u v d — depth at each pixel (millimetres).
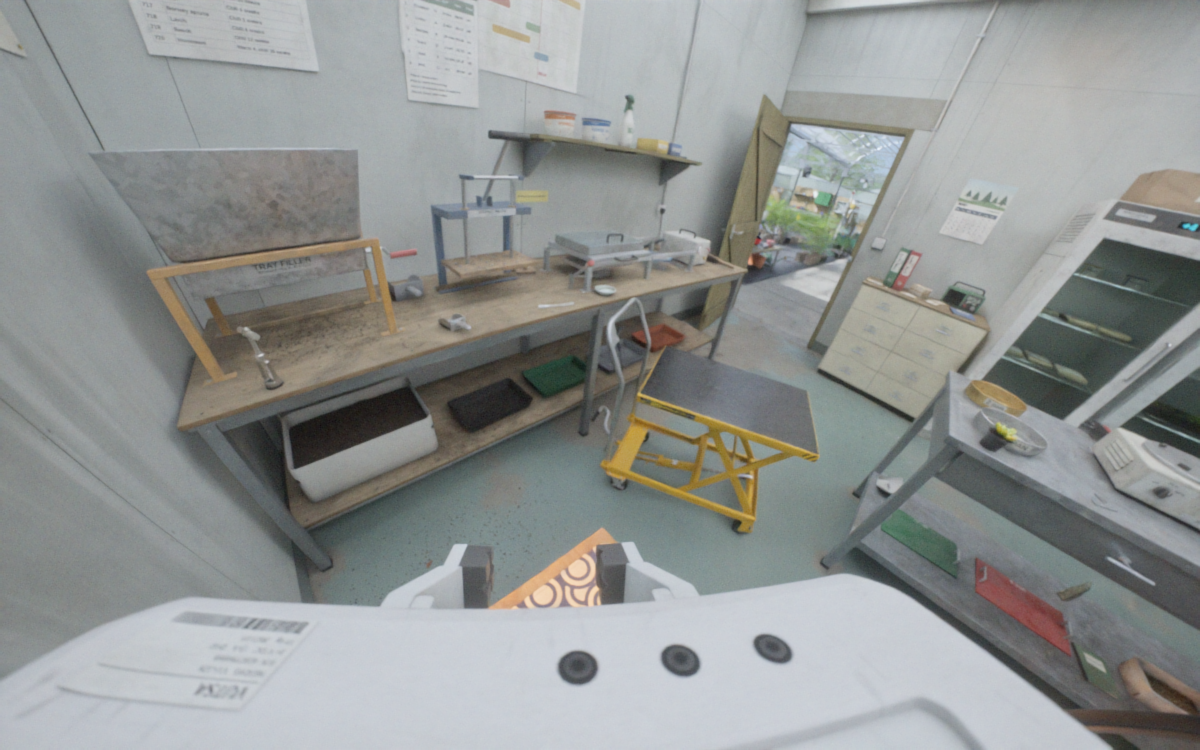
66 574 318
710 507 1501
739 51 2052
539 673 57
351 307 1174
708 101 2127
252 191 648
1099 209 1392
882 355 2464
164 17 631
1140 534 642
